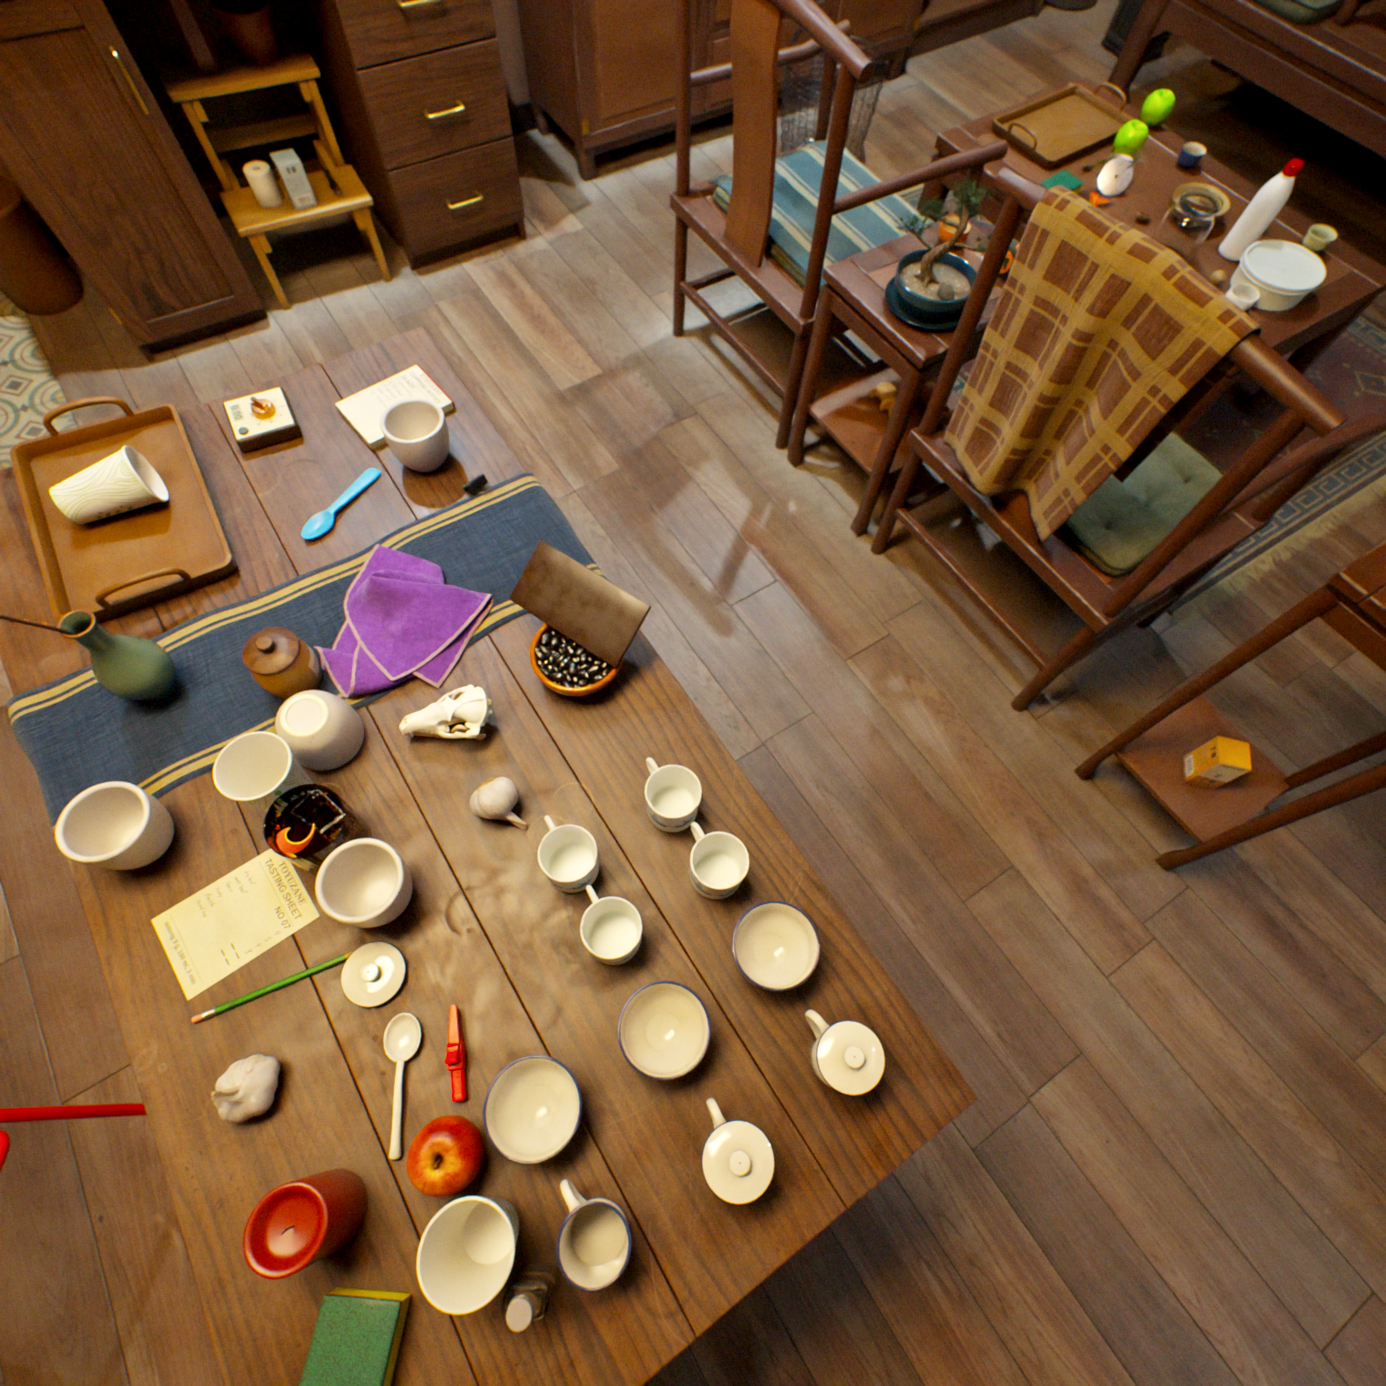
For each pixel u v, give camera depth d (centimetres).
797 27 269.3
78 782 90.1
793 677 186.3
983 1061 150.1
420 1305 70.2
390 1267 71.3
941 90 309.7
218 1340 68.6
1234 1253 138.5
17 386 215.1
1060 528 155.1
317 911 85.1
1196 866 170.1
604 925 85.7
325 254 247.2
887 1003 83.8
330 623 101.4
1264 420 233.5
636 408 223.8
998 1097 147.4
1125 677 191.1
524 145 279.4
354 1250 71.8
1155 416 116.5
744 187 180.5
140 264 202.2
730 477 213.7
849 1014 83.1
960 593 200.0
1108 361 120.6
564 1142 72.1
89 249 193.8
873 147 290.0
